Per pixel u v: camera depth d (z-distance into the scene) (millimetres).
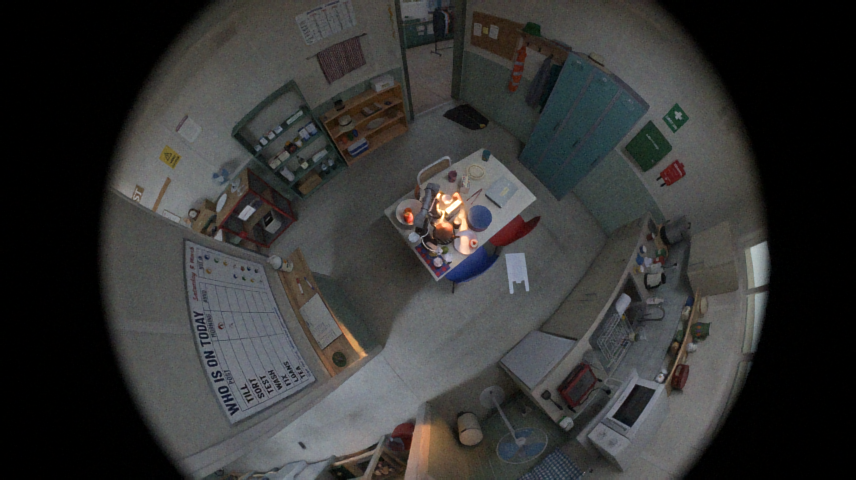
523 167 2532
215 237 1401
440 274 1421
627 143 1225
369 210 2391
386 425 1693
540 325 1973
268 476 880
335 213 2399
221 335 423
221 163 1184
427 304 2080
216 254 593
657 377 502
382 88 1836
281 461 1315
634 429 308
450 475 855
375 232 2310
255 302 742
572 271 2122
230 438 172
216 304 474
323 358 989
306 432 1589
